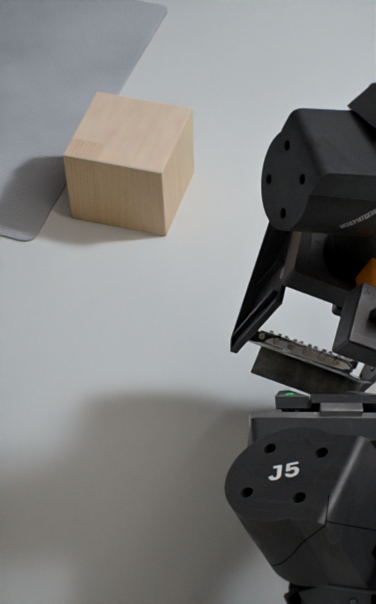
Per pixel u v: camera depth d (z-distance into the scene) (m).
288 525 0.675
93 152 1.092
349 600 0.720
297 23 1.305
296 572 0.702
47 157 1.190
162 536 0.966
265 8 1.318
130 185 1.098
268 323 1.083
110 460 1.004
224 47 1.283
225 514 0.977
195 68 1.265
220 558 0.955
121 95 1.242
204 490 0.989
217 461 1.004
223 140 1.207
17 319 1.084
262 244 0.946
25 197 1.160
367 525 0.692
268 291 0.934
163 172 1.081
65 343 1.070
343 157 0.785
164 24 1.303
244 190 1.170
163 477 0.996
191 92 1.245
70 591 0.938
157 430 1.021
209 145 1.203
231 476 0.705
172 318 1.085
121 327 1.080
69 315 1.087
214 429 1.021
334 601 0.721
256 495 0.689
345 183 0.782
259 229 1.143
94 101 1.128
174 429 1.021
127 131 1.106
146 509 0.979
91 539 0.964
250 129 1.215
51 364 1.057
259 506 0.683
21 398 1.038
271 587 0.941
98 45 1.280
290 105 1.234
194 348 1.067
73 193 1.124
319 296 0.892
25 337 1.073
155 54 1.276
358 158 0.788
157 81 1.254
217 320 1.084
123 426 1.023
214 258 1.123
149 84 1.251
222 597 0.936
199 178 1.178
